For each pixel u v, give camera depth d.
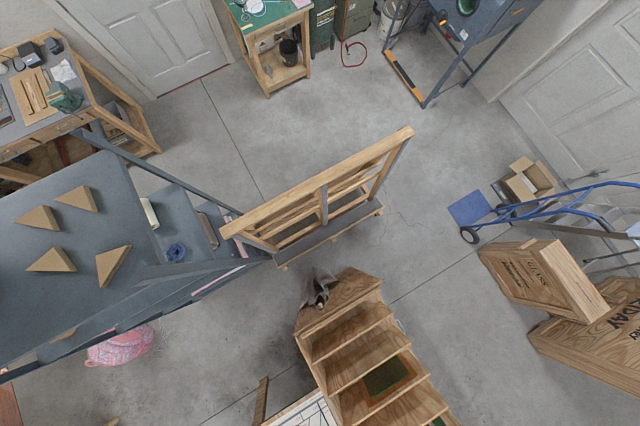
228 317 2.224
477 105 2.675
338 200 2.451
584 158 2.230
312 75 2.743
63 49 1.770
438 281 2.296
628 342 1.661
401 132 1.246
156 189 2.466
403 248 2.357
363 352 1.359
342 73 2.750
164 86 2.601
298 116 2.638
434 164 2.534
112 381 2.115
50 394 2.093
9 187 2.288
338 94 2.695
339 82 2.726
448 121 2.634
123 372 2.129
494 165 2.534
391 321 1.481
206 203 1.471
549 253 1.670
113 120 1.921
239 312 2.233
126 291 0.658
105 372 2.129
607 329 1.830
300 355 2.163
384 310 1.311
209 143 2.570
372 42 2.836
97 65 2.102
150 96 2.604
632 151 1.919
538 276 1.813
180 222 1.067
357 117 2.639
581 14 1.723
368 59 2.789
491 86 2.558
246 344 2.179
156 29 2.091
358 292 1.234
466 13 1.763
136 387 2.106
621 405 2.095
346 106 2.666
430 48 2.822
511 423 2.064
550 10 1.858
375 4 2.924
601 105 1.947
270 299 2.257
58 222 0.695
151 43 2.171
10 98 1.687
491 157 2.552
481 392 2.111
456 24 1.859
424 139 2.590
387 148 1.228
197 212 1.395
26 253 0.677
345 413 1.228
